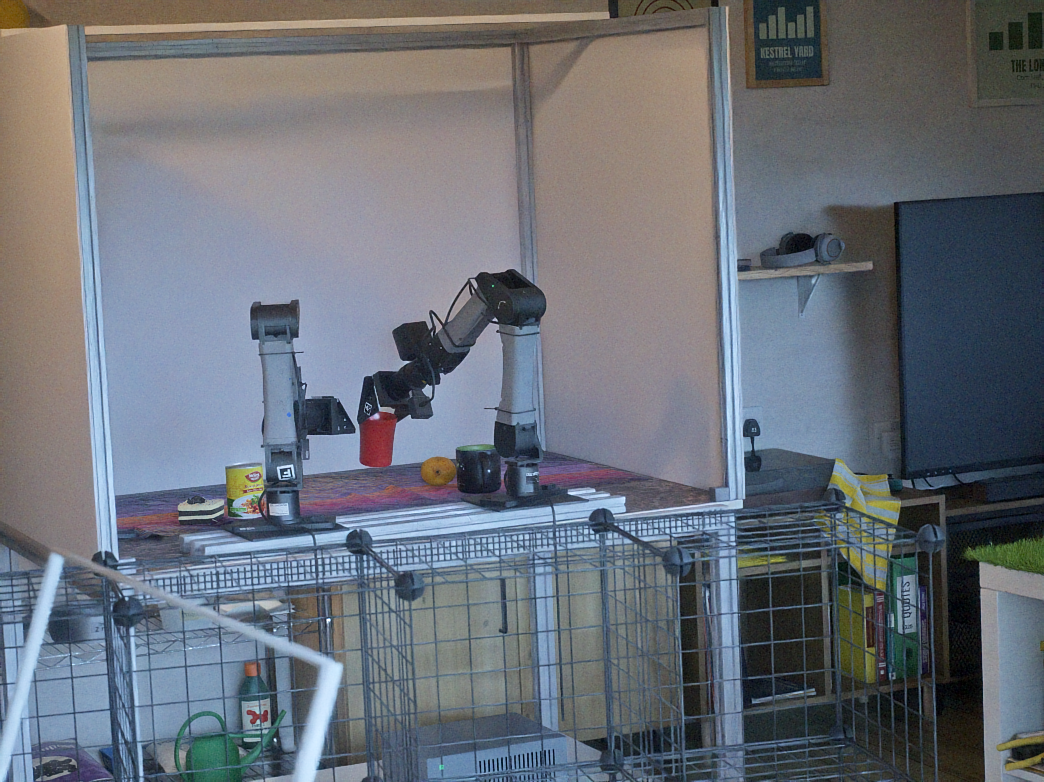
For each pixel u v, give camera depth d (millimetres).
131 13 5906
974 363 6745
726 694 4909
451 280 5591
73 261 4315
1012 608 4647
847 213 6800
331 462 5505
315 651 6007
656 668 6181
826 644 6352
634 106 5147
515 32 5575
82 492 4400
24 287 4662
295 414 4741
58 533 4589
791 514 6276
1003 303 6769
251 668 6057
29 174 4549
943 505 6471
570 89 5413
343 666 5844
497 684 5997
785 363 6756
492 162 5609
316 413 4880
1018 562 4584
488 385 5651
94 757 6019
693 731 6607
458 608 5936
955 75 6913
